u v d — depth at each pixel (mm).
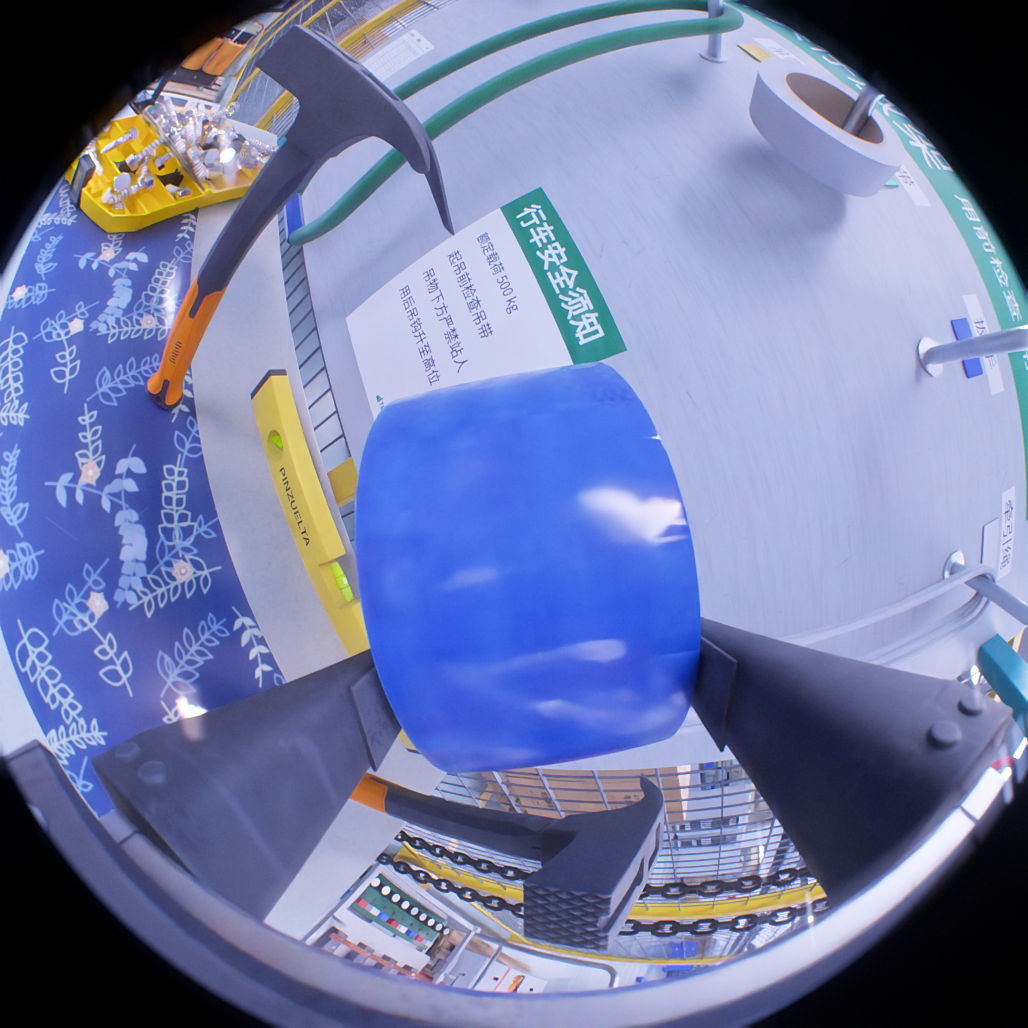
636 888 73
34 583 79
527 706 65
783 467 200
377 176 187
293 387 355
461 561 65
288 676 272
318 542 303
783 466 199
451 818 142
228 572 250
